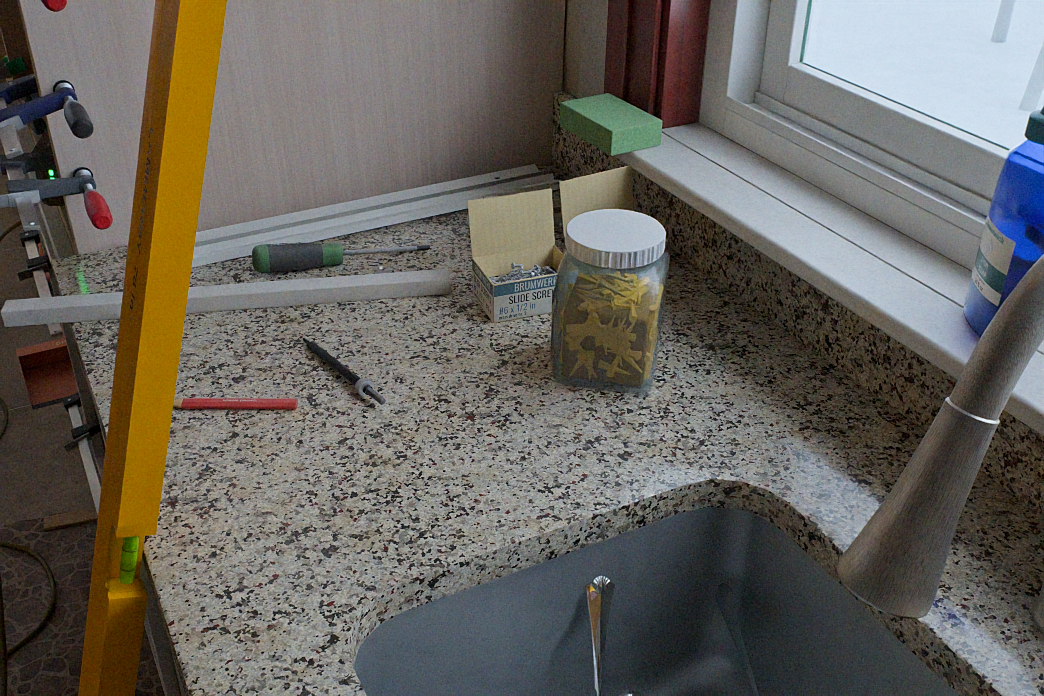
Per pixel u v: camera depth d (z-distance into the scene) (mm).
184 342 1100
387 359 1077
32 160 1236
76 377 2117
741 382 1048
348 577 817
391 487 908
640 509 903
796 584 918
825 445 963
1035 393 819
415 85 1364
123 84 1200
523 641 917
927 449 549
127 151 1237
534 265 1187
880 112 1101
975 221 968
